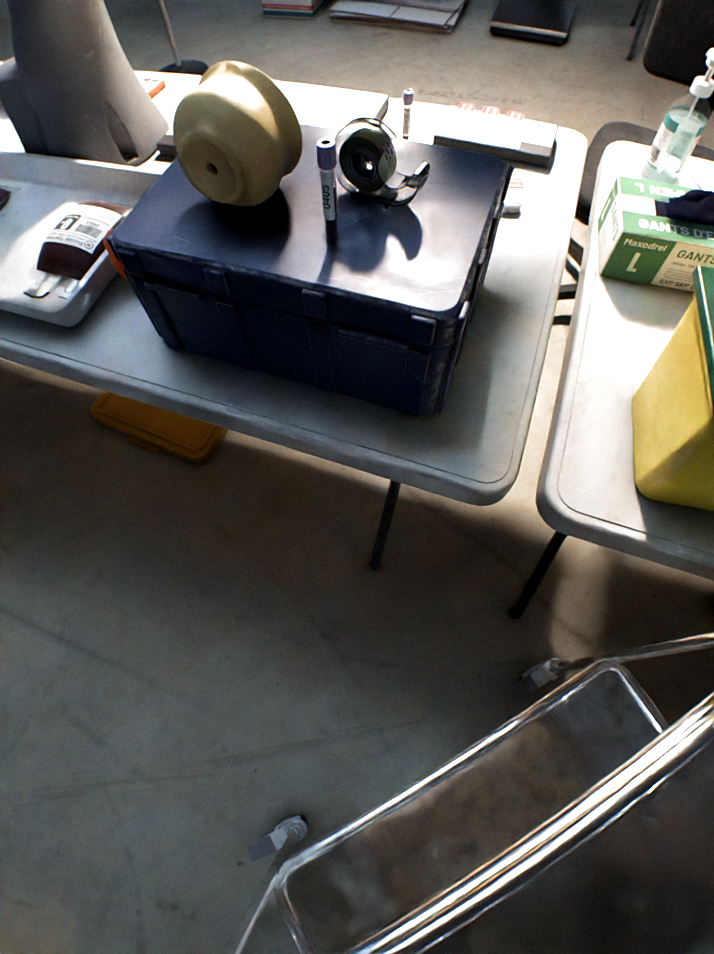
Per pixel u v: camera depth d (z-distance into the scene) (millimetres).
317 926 645
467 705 1100
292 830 885
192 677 1154
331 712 1109
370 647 1166
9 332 668
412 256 451
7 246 745
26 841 1009
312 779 1050
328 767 1060
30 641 1205
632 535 503
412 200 486
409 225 470
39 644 1201
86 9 629
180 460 1408
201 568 1269
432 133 817
